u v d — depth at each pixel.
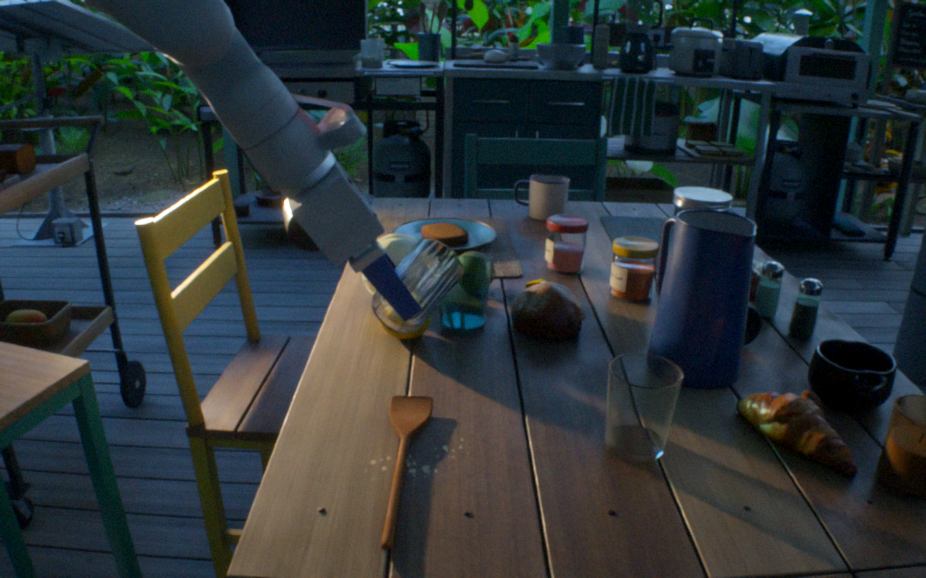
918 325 2.304
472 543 0.606
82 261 3.356
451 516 0.639
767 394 0.764
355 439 0.750
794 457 0.724
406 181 3.549
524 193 1.964
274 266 3.328
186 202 1.288
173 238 1.228
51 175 1.654
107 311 1.985
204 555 1.565
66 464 1.850
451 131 3.341
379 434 0.760
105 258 1.968
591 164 1.949
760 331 1.018
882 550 0.585
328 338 0.973
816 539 0.603
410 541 0.606
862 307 3.004
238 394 1.378
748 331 0.957
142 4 0.561
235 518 1.693
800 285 0.982
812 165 3.723
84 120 1.898
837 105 3.440
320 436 0.753
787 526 0.622
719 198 1.029
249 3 3.621
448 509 0.648
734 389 0.861
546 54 3.285
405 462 0.703
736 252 0.801
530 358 0.930
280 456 0.717
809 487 0.675
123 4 0.559
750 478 0.691
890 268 3.501
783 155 3.617
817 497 0.660
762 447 0.742
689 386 0.862
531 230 1.449
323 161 0.681
